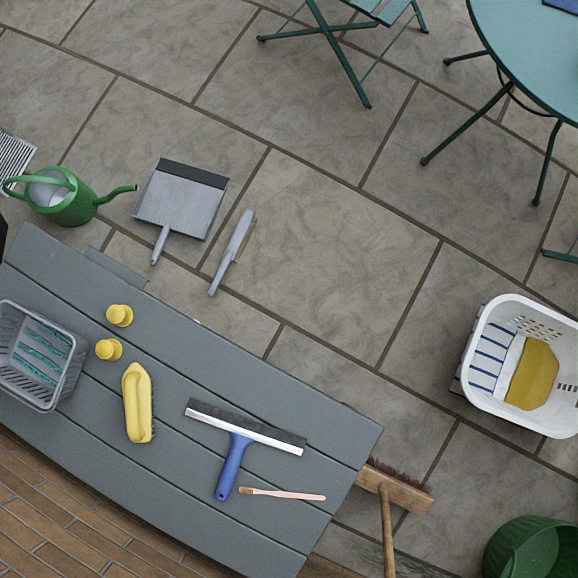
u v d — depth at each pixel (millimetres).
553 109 951
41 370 1087
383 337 1617
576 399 1438
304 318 1623
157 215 1652
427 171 1670
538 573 1522
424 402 1596
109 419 1079
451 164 1673
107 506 1119
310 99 1696
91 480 1065
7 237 1652
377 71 1708
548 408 1534
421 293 1629
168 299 1629
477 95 1701
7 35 1737
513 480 1569
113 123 1690
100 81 1709
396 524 1558
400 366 1607
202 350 1095
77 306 1104
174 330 1099
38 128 1691
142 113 1693
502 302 1410
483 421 1589
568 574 1432
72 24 1738
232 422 1072
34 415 1079
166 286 1634
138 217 1605
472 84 1705
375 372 1608
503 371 1599
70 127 1691
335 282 1634
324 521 1058
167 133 1685
